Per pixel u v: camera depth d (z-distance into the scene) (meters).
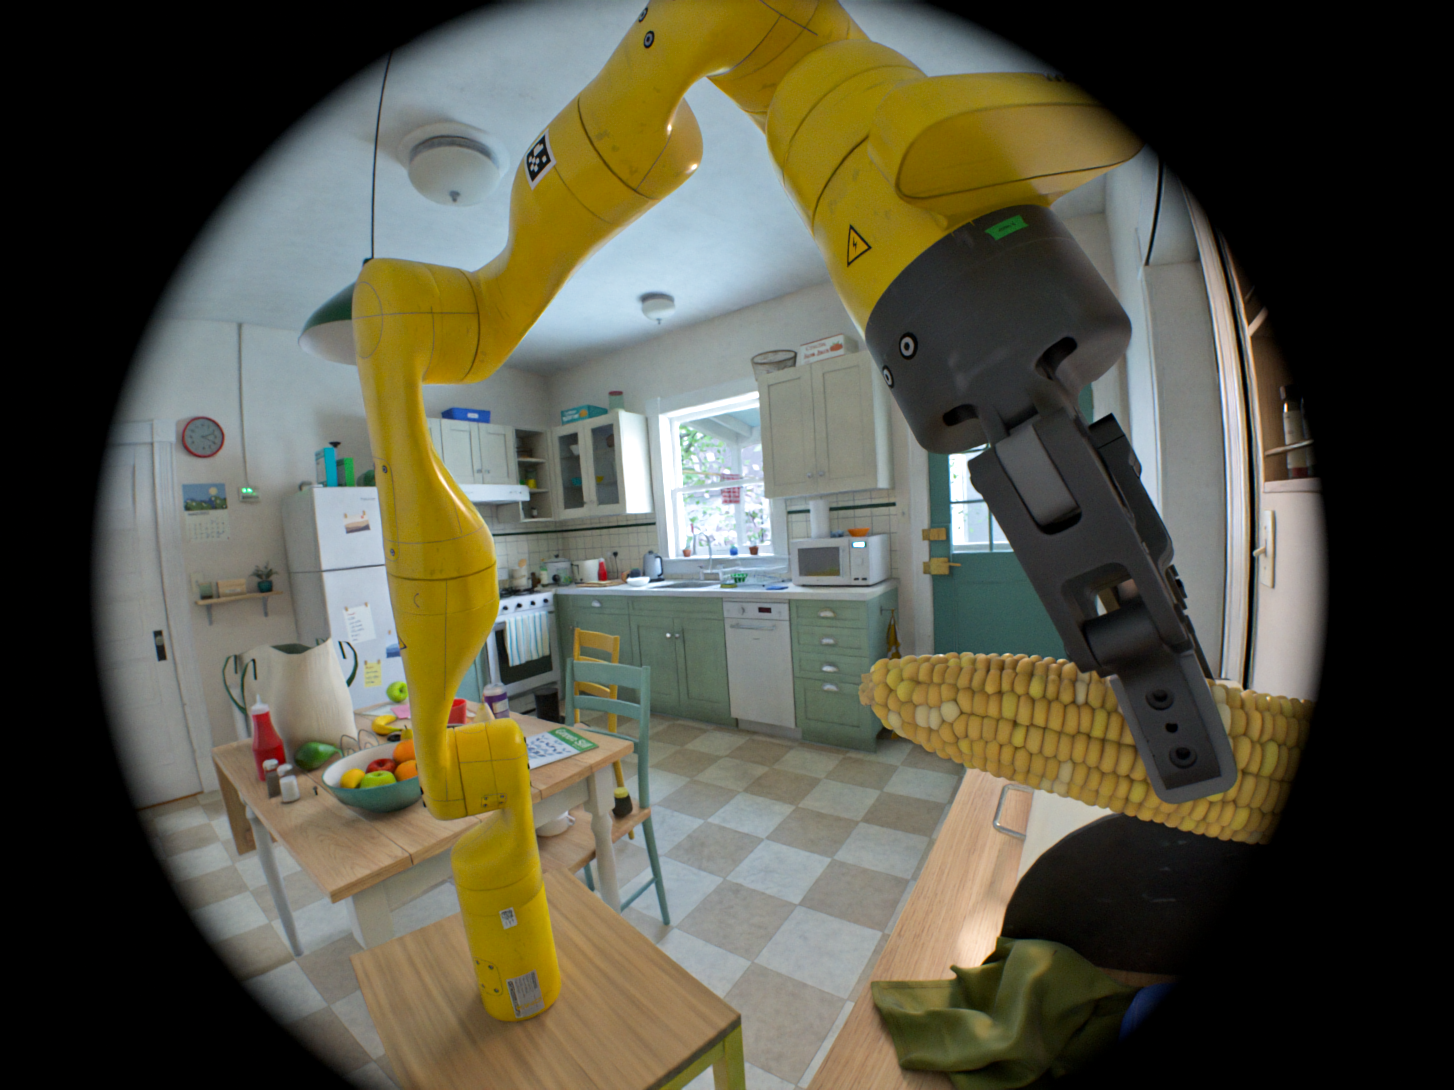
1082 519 0.110
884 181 0.154
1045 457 0.111
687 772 2.843
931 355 0.155
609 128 0.236
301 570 2.939
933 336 0.152
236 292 2.454
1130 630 0.112
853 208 0.164
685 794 2.605
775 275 3.119
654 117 0.222
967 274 0.143
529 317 0.380
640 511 4.106
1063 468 0.109
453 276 0.373
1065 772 0.148
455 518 0.416
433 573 0.417
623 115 0.228
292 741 1.292
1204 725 0.119
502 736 0.526
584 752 1.346
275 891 1.471
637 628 3.706
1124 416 2.445
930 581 3.104
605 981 0.583
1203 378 1.400
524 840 0.521
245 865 2.004
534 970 0.533
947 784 2.486
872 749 2.888
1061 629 0.120
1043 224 0.140
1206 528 1.451
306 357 3.171
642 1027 0.517
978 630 2.999
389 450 0.384
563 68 1.453
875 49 0.161
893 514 3.180
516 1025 0.519
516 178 0.279
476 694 3.610
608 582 3.997
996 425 0.141
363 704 2.908
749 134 1.860
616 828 1.522
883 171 0.122
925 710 0.175
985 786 0.770
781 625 3.044
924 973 0.445
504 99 1.554
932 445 0.178
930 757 2.791
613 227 0.291
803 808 2.395
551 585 4.411
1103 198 2.206
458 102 1.527
